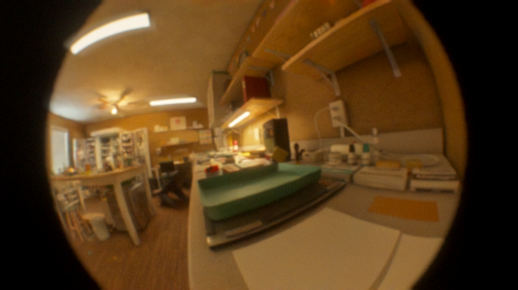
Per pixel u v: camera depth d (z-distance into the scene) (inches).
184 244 41.84
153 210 65.12
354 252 2.65
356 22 7.75
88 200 60.83
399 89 10.65
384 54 10.96
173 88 92.70
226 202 5.12
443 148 5.34
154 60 52.94
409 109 9.91
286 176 10.92
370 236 2.97
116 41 26.55
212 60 69.99
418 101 8.38
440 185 2.17
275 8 29.09
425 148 7.69
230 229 4.55
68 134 46.56
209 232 4.59
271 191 6.26
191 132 154.91
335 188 7.46
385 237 2.54
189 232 5.09
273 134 23.33
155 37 37.79
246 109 38.70
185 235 48.39
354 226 3.87
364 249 2.57
